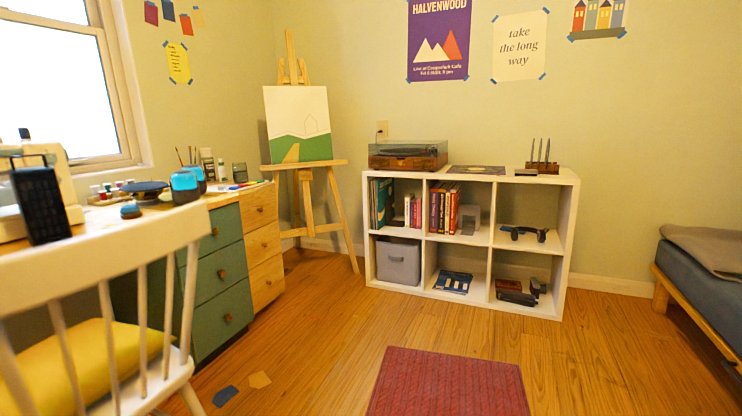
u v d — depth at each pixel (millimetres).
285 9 2405
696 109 1667
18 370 529
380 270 2164
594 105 1829
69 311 1428
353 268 2341
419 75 2151
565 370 1418
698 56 1616
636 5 1659
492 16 1914
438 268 2340
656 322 1719
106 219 1194
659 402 1247
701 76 1629
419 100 2193
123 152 1662
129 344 846
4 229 956
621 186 1872
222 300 1504
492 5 1900
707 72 1617
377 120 2340
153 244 660
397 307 1929
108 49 1566
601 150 1867
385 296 2051
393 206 2299
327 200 2669
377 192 2000
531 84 1922
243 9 2202
